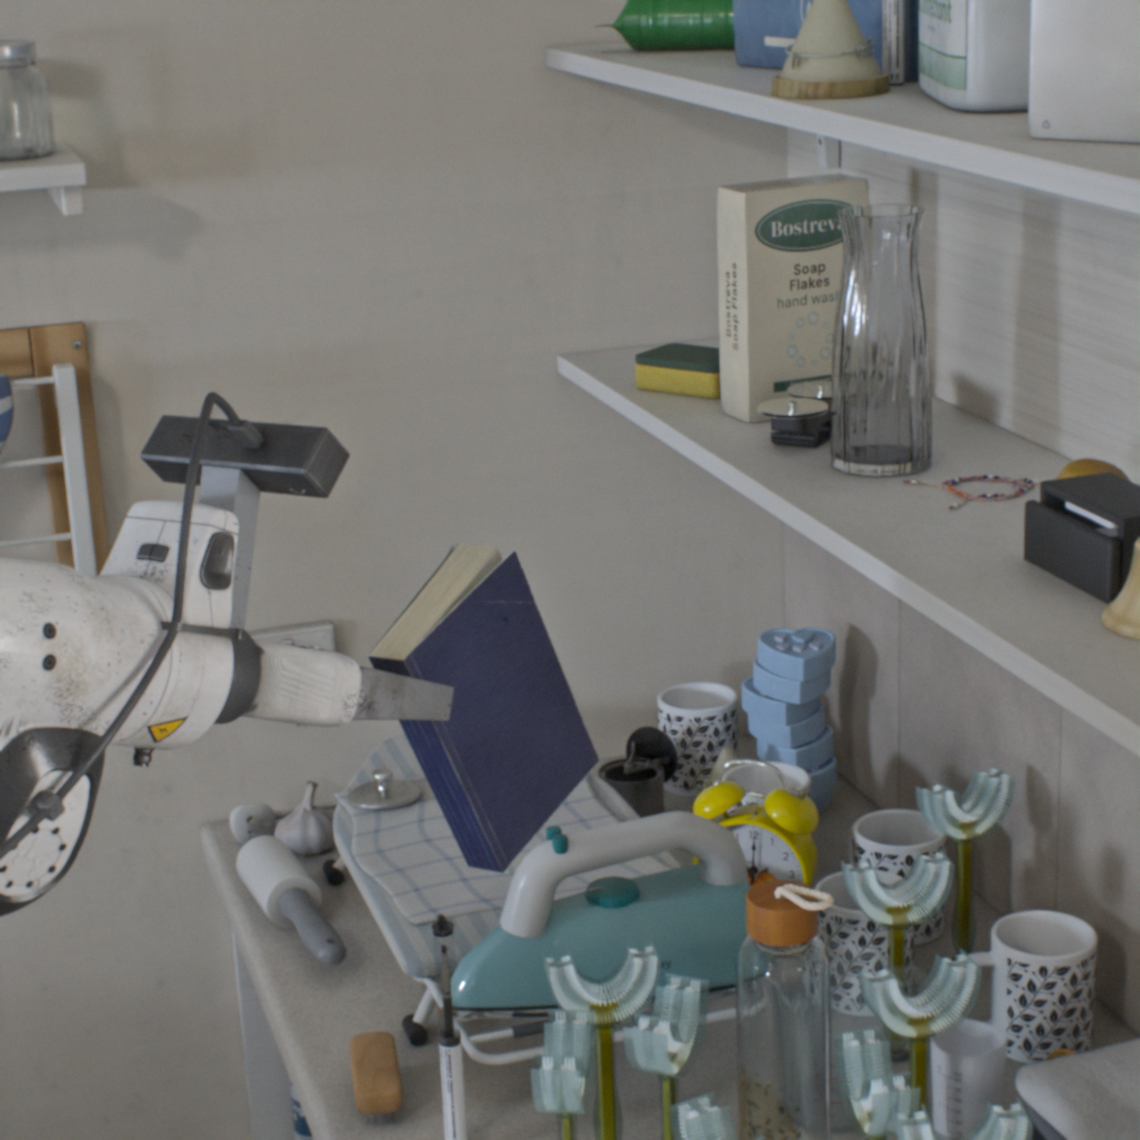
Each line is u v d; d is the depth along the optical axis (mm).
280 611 2217
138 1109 2323
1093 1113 1514
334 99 2092
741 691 2403
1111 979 1808
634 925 1695
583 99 2165
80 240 2057
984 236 1871
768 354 1916
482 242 2175
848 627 2229
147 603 1129
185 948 2288
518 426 2240
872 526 1626
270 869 2026
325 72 2082
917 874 1722
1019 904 1949
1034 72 1332
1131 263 1657
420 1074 1768
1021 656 1364
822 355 1938
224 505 1201
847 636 2235
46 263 2053
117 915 2255
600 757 2373
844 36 1607
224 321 2119
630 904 1703
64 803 1090
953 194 1914
